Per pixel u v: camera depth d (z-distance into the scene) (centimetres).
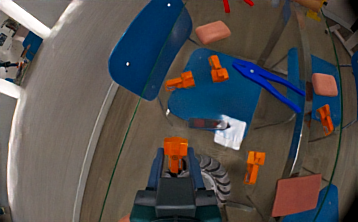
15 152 49.2
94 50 94.9
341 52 72.9
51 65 66.0
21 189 50.0
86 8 72.3
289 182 20.6
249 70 29.7
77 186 107.3
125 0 100.6
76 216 104.2
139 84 43.6
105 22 93.3
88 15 76.7
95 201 108.8
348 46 63.0
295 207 18.1
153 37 43.2
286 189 20.4
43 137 70.5
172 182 11.0
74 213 101.5
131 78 40.4
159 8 39.8
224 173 25.2
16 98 43.8
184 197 9.2
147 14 37.9
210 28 34.0
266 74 28.1
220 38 33.8
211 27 34.0
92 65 98.3
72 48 76.5
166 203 8.7
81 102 98.5
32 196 58.3
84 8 70.9
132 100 125.1
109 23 97.4
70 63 79.2
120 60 36.0
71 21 67.0
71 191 99.7
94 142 121.1
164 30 45.5
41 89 63.7
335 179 53.3
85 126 108.2
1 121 36.2
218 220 8.5
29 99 56.8
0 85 36.6
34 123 62.6
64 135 88.4
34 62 54.2
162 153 21.1
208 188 24.6
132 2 109.1
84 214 107.8
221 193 22.9
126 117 122.2
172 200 9.0
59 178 86.1
